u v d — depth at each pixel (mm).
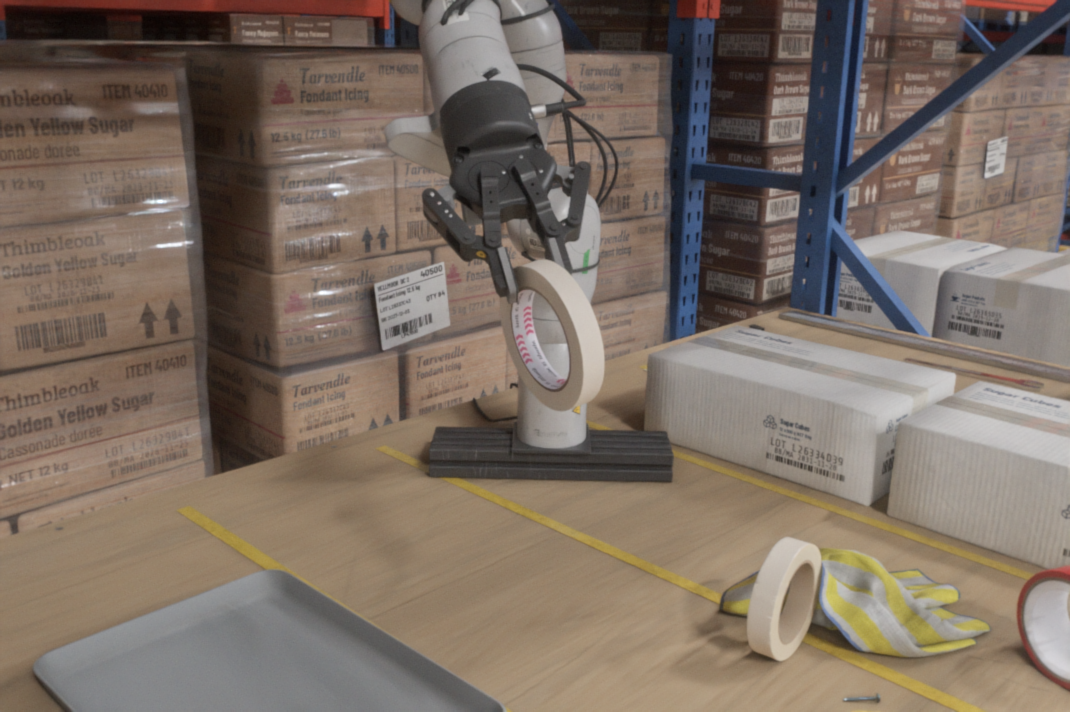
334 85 1683
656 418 1536
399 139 846
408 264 1852
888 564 1184
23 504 1464
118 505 1297
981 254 2469
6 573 1129
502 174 804
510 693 939
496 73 818
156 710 900
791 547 974
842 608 1015
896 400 1345
